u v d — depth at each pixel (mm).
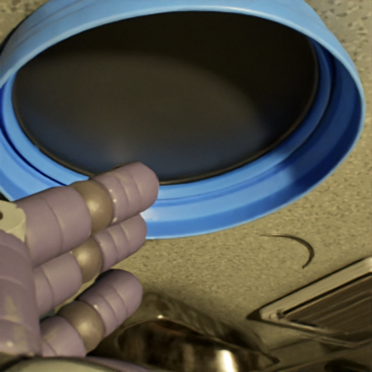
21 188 336
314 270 528
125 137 338
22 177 336
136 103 314
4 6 263
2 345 106
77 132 332
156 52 287
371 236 484
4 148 319
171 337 613
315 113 331
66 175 355
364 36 300
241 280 529
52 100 309
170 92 310
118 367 93
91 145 343
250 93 319
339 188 418
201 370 631
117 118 323
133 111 319
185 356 624
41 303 165
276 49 296
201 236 455
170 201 386
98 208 163
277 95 324
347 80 296
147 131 335
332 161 334
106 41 280
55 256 156
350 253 507
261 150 367
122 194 170
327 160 339
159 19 273
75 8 239
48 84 300
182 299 551
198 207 384
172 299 523
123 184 172
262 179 372
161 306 503
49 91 304
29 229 146
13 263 129
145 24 274
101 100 311
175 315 506
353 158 389
